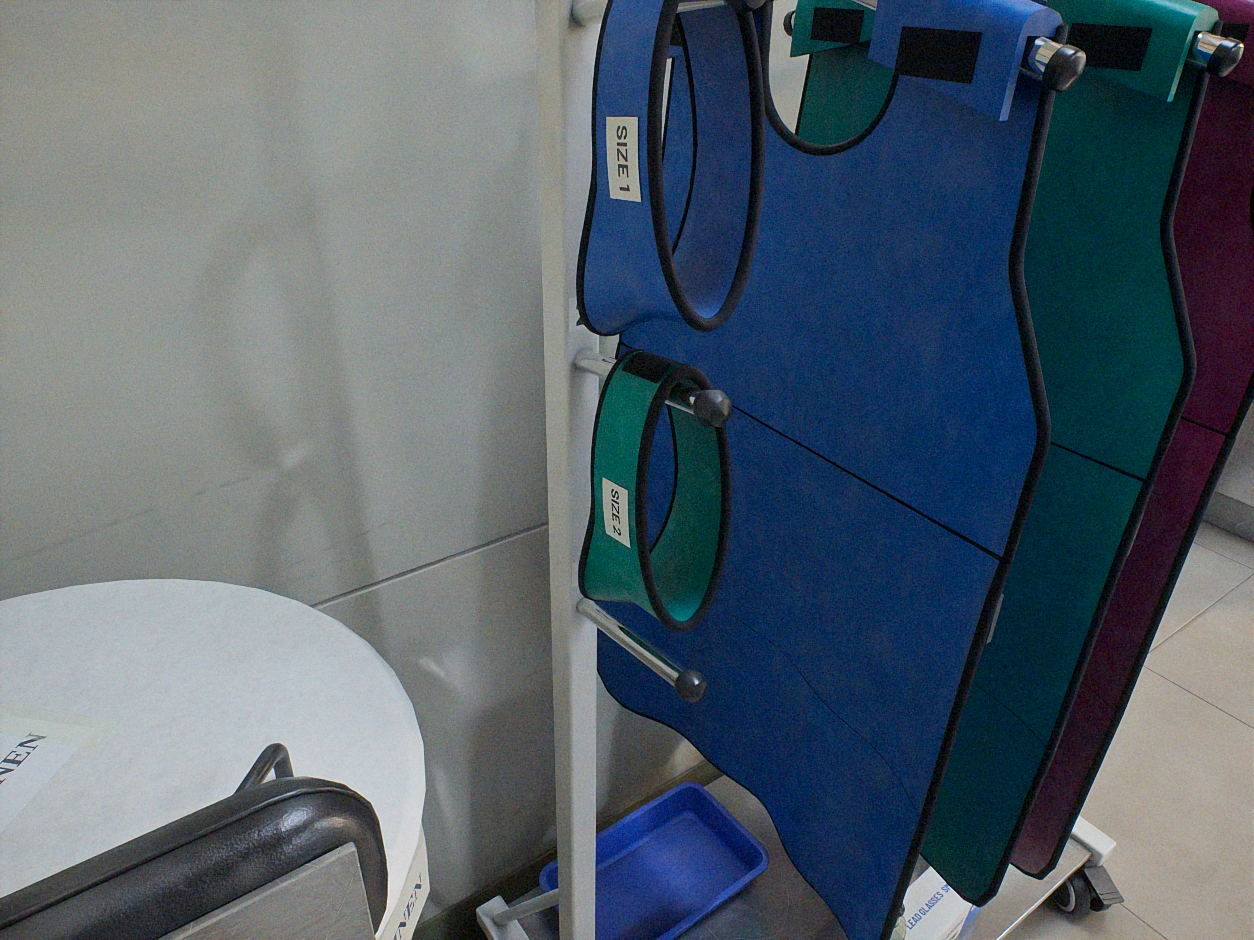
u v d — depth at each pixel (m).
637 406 0.548
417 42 0.761
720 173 0.514
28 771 0.510
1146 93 0.640
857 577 0.772
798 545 0.843
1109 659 0.973
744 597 0.947
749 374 0.824
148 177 0.685
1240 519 2.377
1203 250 0.806
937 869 1.078
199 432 0.790
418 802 0.518
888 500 0.717
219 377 0.780
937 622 0.702
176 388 0.763
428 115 0.793
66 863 0.460
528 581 1.109
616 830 1.324
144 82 0.659
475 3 0.776
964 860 1.025
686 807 1.403
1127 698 0.956
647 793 1.477
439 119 0.800
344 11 0.718
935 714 0.718
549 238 0.596
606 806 1.421
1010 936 1.380
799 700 0.911
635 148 0.456
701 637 1.047
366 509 0.926
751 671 0.985
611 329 0.574
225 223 0.731
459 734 1.150
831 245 0.705
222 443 0.807
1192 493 0.857
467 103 0.809
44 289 0.676
